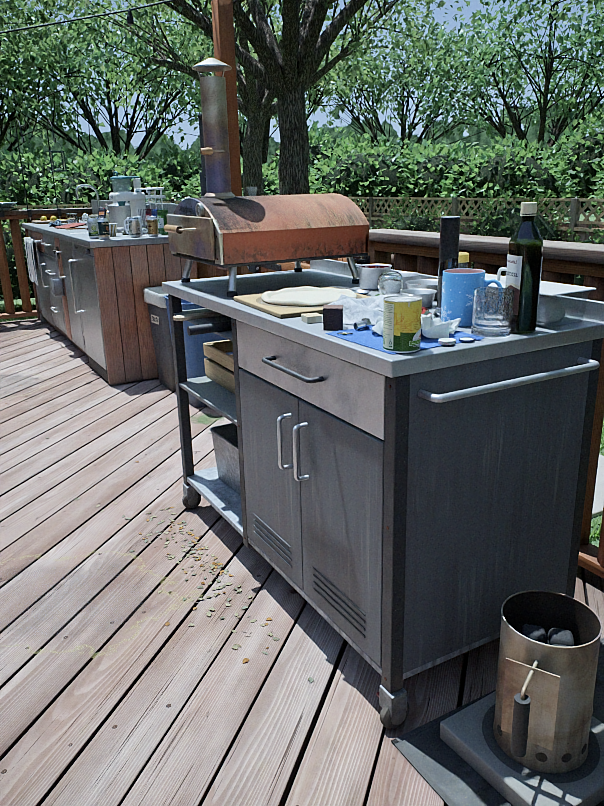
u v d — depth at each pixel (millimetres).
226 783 1459
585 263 1943
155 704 1684
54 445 3380
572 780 1391
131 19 3899
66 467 3112
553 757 1397
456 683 1728
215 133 2105
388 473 1407
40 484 2942
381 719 1571
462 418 1446
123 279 4217
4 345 5562
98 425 3648
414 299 1349
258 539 2089
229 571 2247
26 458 3227
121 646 1896
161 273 4324
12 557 2368
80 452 3284
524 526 1640
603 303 1582
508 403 1504
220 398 2325
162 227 4414
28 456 3251
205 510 2668
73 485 2924
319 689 1717
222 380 2437
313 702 1675
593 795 1367
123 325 4290
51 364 4931
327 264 2597
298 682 1742
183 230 2094
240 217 2065
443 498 1480
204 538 2460
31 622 2012
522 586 1695
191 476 2635
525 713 1267
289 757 1519
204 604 2075
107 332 4252
